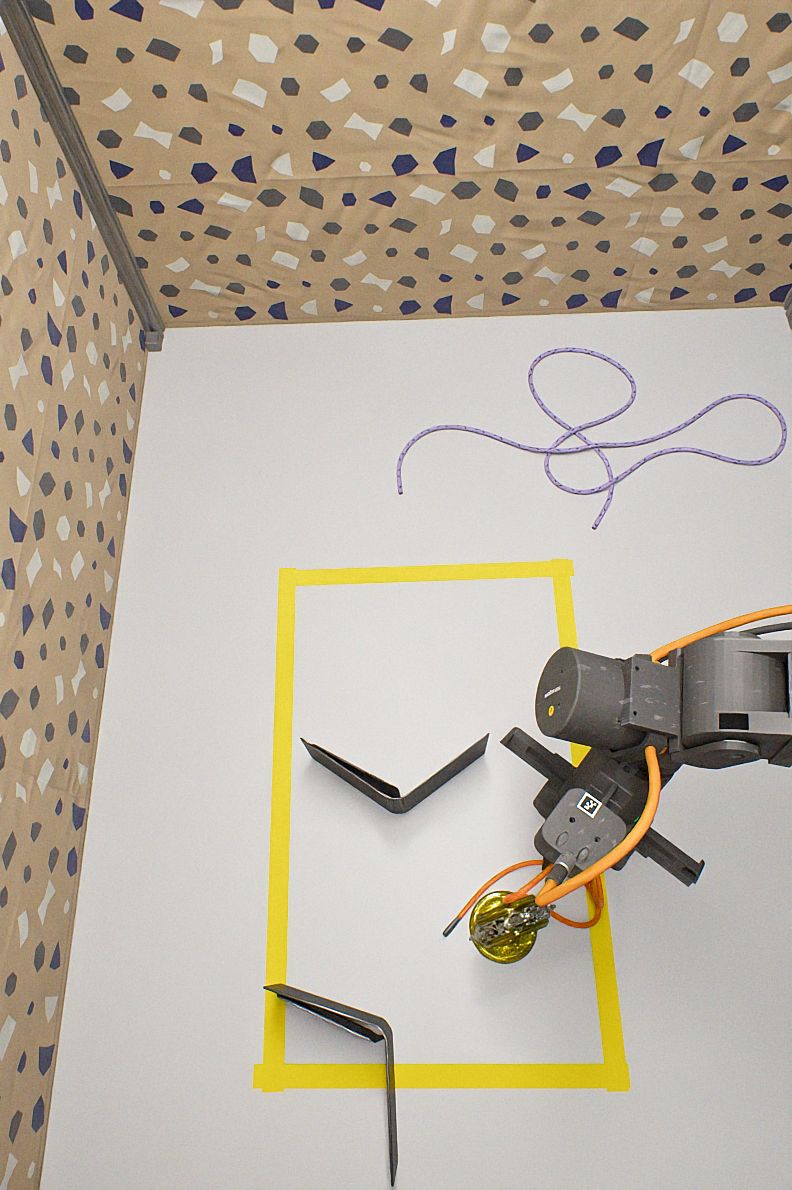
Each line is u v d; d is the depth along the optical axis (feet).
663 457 3.358
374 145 2.889
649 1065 2.533
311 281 3.465
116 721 3.013
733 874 2.736
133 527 3.321
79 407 2.908
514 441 3.413
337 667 3.062
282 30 2.527
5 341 2.399
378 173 2.992
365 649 3.086
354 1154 2.471
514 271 3.428
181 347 3.663
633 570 3.171
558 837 1.824
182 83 2.676
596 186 3.055
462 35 2.548
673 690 1.818
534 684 3.010
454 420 3.463
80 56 2.592
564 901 2.722
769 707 1.629
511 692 3.002
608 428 3.421
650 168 2.988
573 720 1.785
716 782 2.853
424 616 3.128
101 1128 2.520
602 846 1.817
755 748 1.647
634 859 2.765
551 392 3.500
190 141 2.866
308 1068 2.561
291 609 3.158
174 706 3.027
